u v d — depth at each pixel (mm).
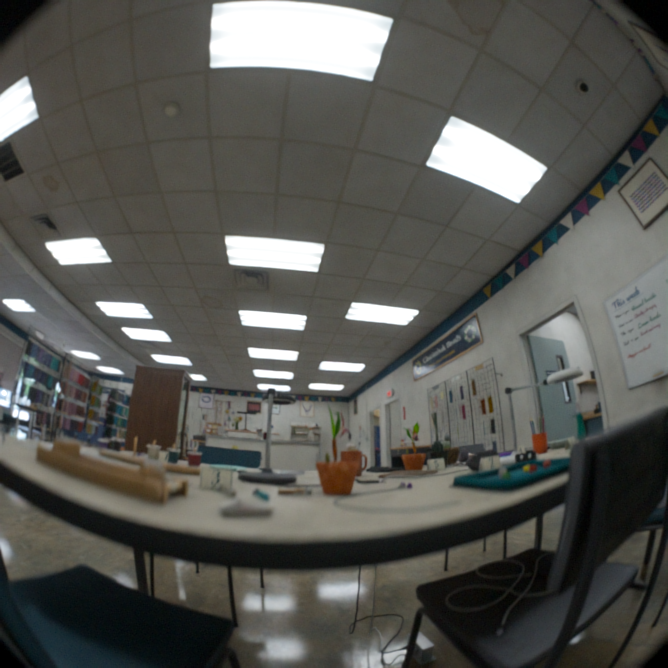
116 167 1694
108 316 4465
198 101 1345
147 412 3124
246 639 581
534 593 290
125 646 131
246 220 2634
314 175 2150
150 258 3042
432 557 1439
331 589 1097
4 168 976
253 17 786
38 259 2506
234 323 4925
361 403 9391
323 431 10452
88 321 4487
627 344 1457
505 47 808
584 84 744
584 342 3475
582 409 2913
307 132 1738
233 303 4248
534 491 318
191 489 442
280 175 2135
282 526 280
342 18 846
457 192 2225
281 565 276
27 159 1072
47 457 263
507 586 360
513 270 3021
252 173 2087
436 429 1066
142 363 7377
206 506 332
